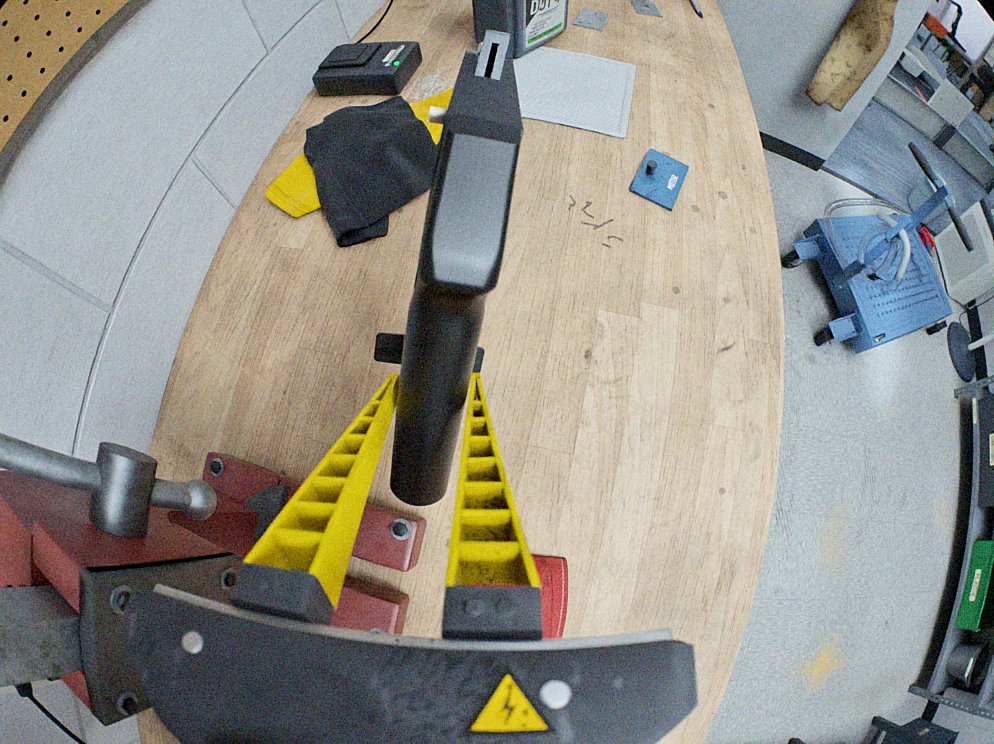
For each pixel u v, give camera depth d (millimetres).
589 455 380
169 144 327
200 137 369
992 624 607
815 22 792
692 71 508
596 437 384
